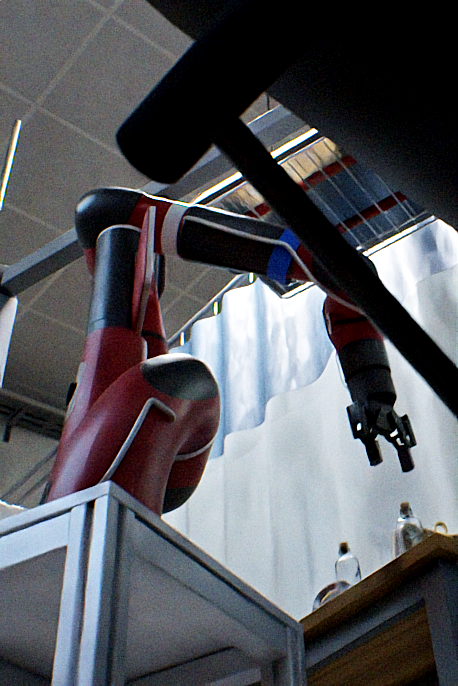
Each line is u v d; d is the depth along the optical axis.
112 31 3.950
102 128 4.291
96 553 0.780
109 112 4.235
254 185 0.602
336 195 1.866
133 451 1.062
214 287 5.166
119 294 1.263
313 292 2.960
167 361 1.173
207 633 1.052
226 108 0.585
